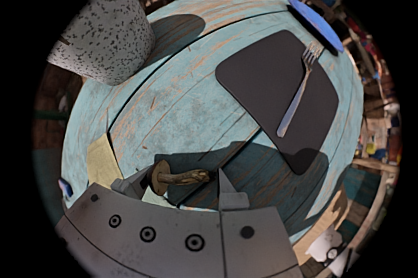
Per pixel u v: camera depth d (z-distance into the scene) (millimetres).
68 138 91
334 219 181
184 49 103
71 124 91
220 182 77
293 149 109
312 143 111
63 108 512
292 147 109
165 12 96
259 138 110
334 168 122
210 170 109
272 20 106
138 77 101
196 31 102
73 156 94
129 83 100
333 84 117
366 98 789
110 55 51
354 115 126
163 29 99
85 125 96
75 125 93
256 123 110
